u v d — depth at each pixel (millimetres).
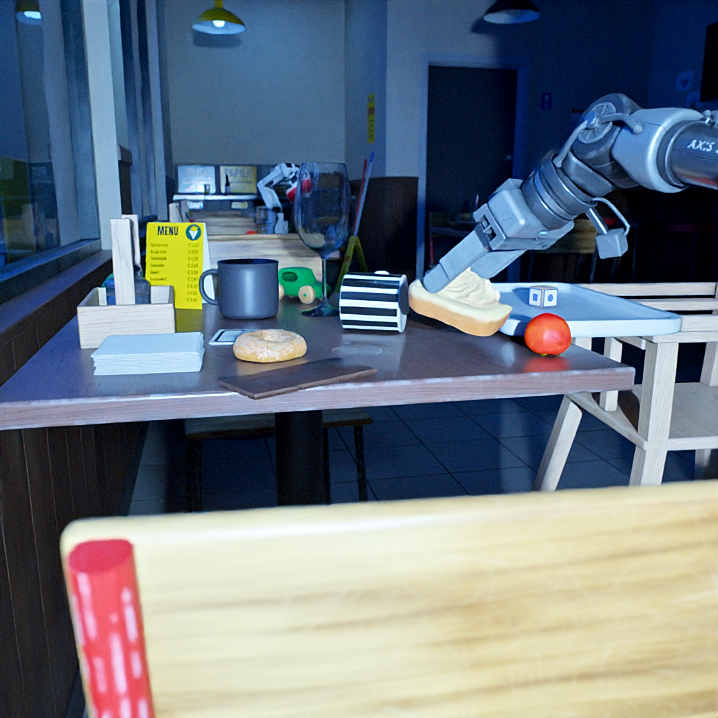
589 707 289
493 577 256
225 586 240
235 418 1506
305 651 256
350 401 732
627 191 6267
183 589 238
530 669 276
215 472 2419
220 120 6999
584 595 266
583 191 743
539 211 716
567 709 287
